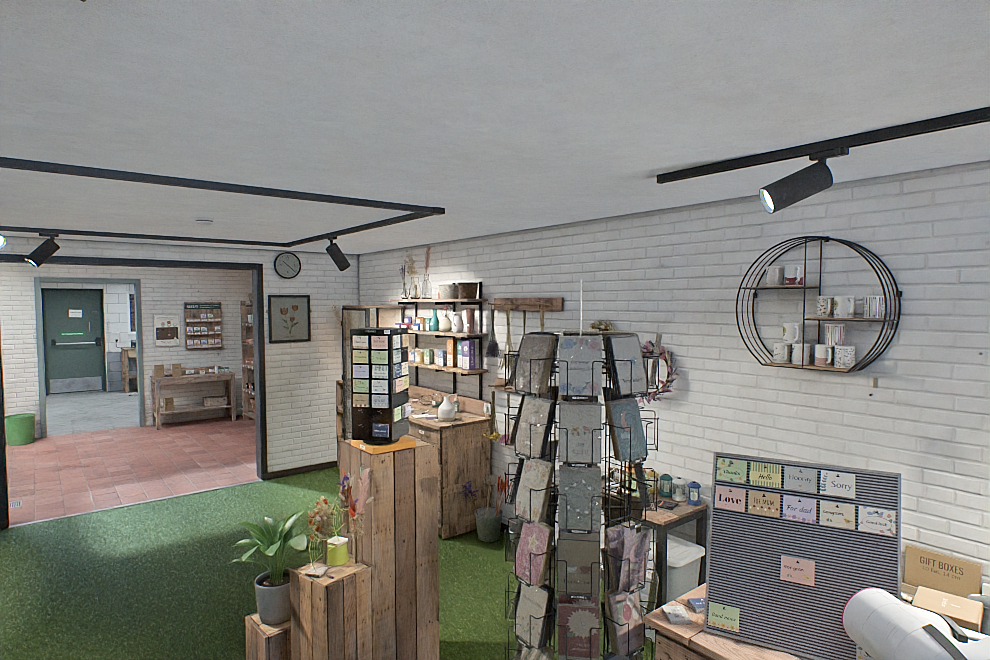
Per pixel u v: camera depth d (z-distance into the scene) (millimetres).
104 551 4258
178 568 3983
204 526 4734
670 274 3342
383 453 2645
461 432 4518
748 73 1370
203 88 1459
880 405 2532
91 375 11890
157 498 5400
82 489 5663
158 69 1339
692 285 3234
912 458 2446
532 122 1741
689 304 3255
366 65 1319
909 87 1462
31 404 7734
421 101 1557
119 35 1168
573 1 1040
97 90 1471
